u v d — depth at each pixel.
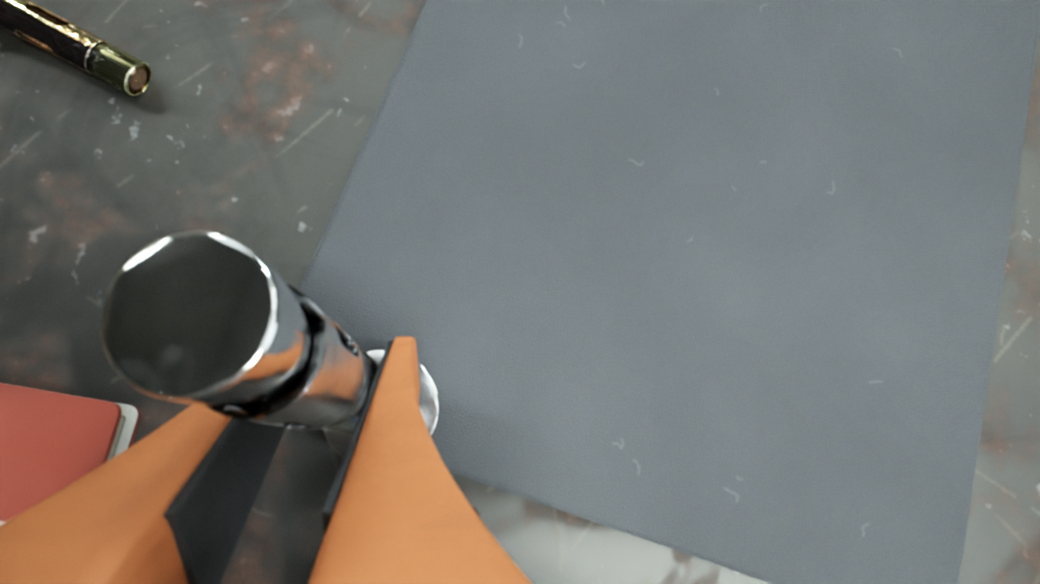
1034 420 0.206
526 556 0.188
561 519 0.191
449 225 0.207
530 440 0.192
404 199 0.208
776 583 0.186
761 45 0.229
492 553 0.071
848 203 0.216
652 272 0.206
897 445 0.197
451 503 0.078
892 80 0.229
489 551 0.071
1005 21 0.237
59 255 0.202
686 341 0.202
